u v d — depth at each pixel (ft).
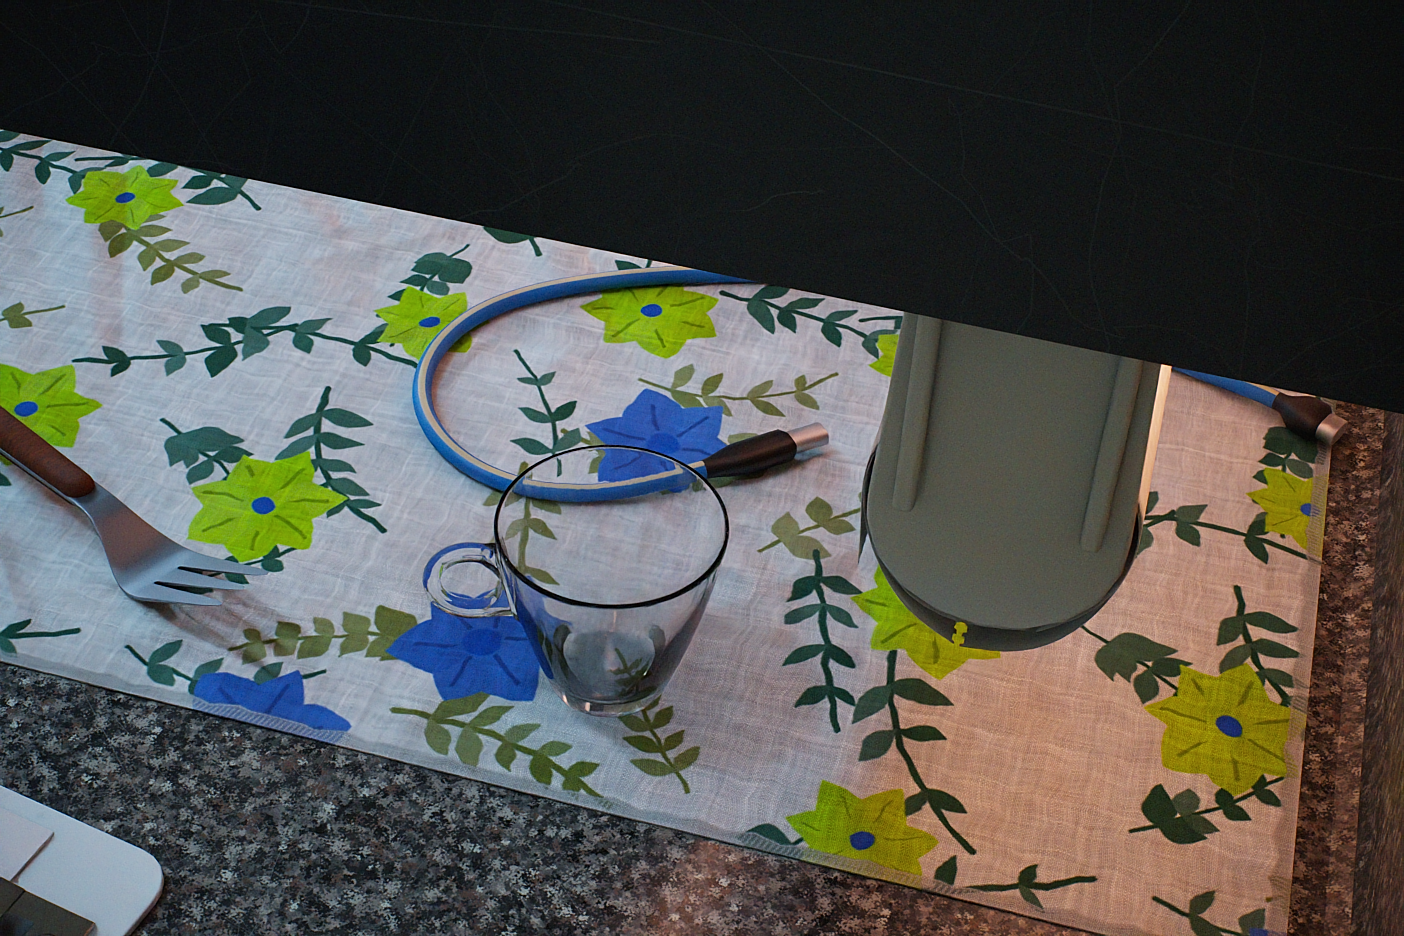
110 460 2.305
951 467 1.291
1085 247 1.026
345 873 1.929
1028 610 1.348
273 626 2.140
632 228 1.089
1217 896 1.954
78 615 2.138
